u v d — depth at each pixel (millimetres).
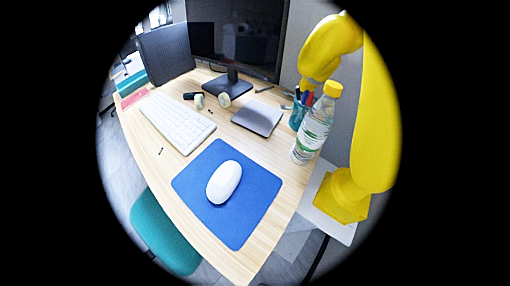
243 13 306
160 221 441
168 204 254
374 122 100
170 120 409
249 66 409
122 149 1217
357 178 135
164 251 362
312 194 342
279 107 488
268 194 276
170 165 322
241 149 361
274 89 578
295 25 394
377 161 102
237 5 299
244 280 166
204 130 380
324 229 275
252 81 628
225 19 354
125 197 865
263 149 361
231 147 360
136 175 1025
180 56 638
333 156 653
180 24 530
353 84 393
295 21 383
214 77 665
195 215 242
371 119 103
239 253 200
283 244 725
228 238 216
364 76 106
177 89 594
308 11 331
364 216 221
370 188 117
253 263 188
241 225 233
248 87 562
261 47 341
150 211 462
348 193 241
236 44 390
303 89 381
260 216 245
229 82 596
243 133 400
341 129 535
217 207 256
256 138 387
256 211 252
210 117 448
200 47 517
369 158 111
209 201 264
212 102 508
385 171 95
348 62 360
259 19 291
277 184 291
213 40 444
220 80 612
